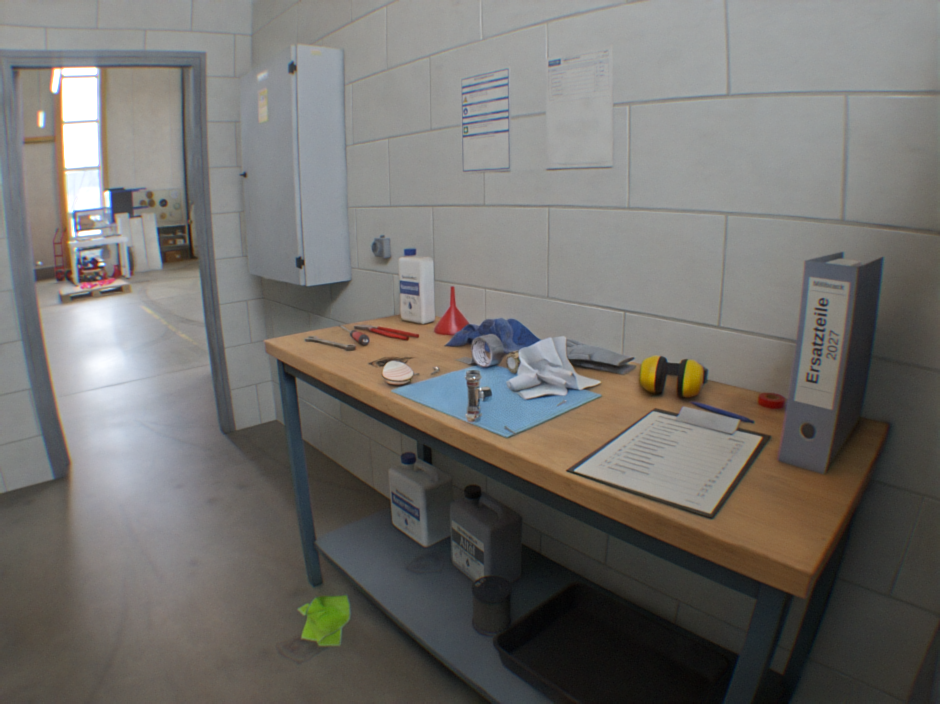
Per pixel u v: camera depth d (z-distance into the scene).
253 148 2.310
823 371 0.738
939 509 0.855
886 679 0.951
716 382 1.187
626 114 1.240
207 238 2.808
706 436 0.907
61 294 7.822
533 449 0.893
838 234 0.943
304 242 2.121
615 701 1.123
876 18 0.788
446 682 1.411
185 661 1.414
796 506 0.680
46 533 1.964
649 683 1.166
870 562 0.971
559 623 1.396
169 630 1.534
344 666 1.460
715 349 1.190
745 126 1.038
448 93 1.672
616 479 0.779
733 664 1.192
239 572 1.865
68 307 7.419
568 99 1.347
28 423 2.307
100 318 6.484
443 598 1.513
